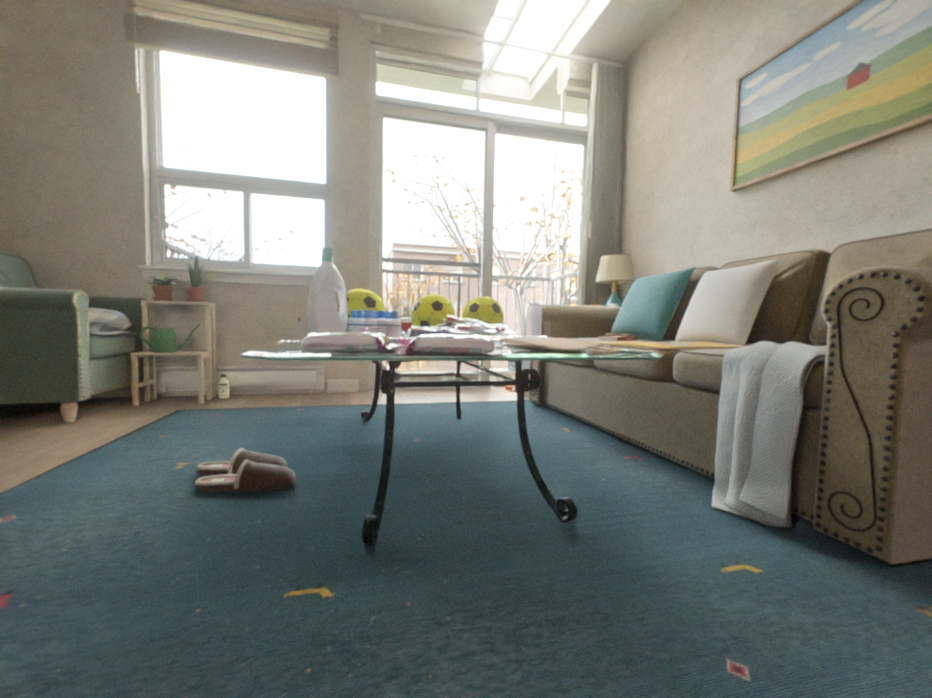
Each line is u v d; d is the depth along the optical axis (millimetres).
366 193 2922
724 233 2397
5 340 1883
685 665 601
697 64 2601
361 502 1130
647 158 3041
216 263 2795
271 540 927
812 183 1939
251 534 952
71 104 2487
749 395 1109
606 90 3202
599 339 2163
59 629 657
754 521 1067
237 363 2786
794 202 2017
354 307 1581
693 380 1360
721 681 575
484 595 751
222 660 600
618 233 3337
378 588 765
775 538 982
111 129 2541
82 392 1983
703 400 1349
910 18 1591
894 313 846
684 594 767
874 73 1696
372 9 2830
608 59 3305
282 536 945
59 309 1923
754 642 650
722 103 2420
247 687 556
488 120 3146
